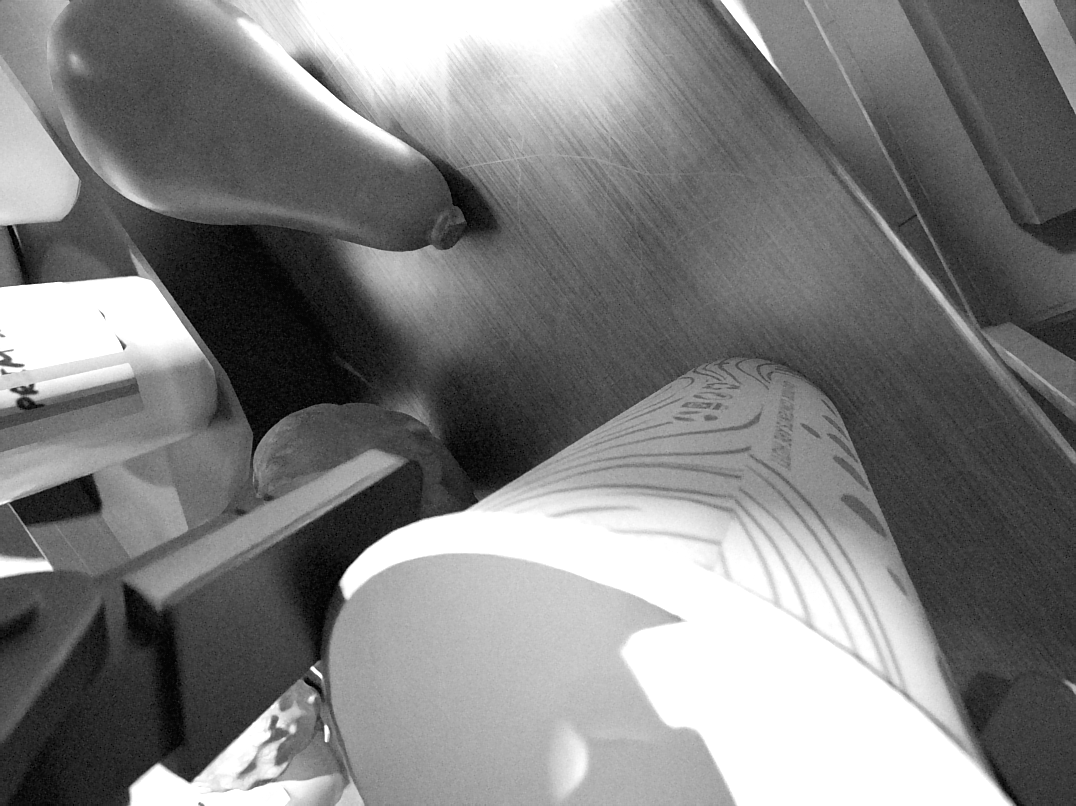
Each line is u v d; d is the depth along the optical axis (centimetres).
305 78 14.6
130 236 17.8
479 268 16.6
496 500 5.7
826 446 8.2
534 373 16.8
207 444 28.5
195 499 31.5
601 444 7.0
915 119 64.9
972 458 11.7
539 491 5.5
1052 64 20.2
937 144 64.7
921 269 11.3
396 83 15.9
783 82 11.5
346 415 16.0
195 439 29.0
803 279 12.2
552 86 13.6
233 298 19.5
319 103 14.1
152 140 13.3
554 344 16.1
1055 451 11.0
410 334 19.0
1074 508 11.1
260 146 13.5
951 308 11.2
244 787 27.6
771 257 12.4
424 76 15.3
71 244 28.8
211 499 30.5
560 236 14.9
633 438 7.0
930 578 12.9
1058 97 51.6
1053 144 52.8
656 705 10.1
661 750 9.4
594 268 14.7
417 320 18.6
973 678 13.2
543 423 17.3
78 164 17.9
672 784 8.9
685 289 13.6
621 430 7.6
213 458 28.7
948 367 11.4
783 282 12.4
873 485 12.9
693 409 8.3
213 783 27.1
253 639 5.2
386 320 19.3
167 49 12.8
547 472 6.3
